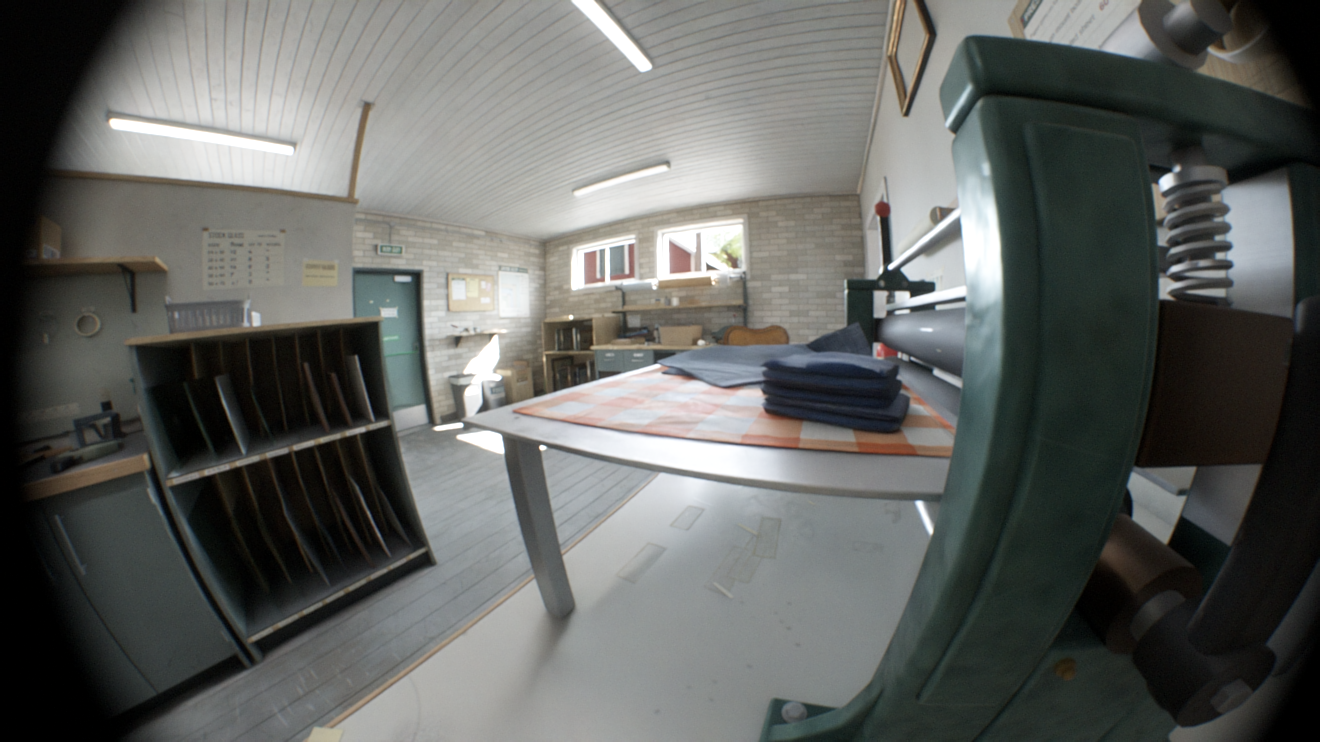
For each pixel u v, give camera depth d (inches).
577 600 9.26
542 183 115.84
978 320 2.59
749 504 15.67
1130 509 2.34
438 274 135.86
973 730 2.25
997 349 2.22
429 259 129.74
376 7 21.73
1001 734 2.04
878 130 70.00
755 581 10.24
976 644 2.20
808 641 7.34
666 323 176.68
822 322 144.84
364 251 97.85
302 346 40.81
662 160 107.39
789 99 68.16
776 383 7.55
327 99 34.67
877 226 108.87
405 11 25.09
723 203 152.69
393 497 51.65
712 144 96.10
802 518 14.01
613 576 10.63
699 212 159.47
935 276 45.87
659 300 166.49
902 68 39.26
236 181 38.70
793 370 7.00
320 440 31.09
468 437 124.25
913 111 40.93
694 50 51.33
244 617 16.32
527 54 45.99
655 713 5.41
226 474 22.36
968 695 2.22
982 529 2.27
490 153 84.18
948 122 2.47
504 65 47.49
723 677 6.46
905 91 41.57
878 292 117.82
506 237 173.69
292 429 32.56
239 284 27.42
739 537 12.99
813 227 138.92
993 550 2.20
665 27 44.06
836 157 98.49
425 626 33.32
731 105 73.05
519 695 5.41
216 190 19.52
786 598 9.24
